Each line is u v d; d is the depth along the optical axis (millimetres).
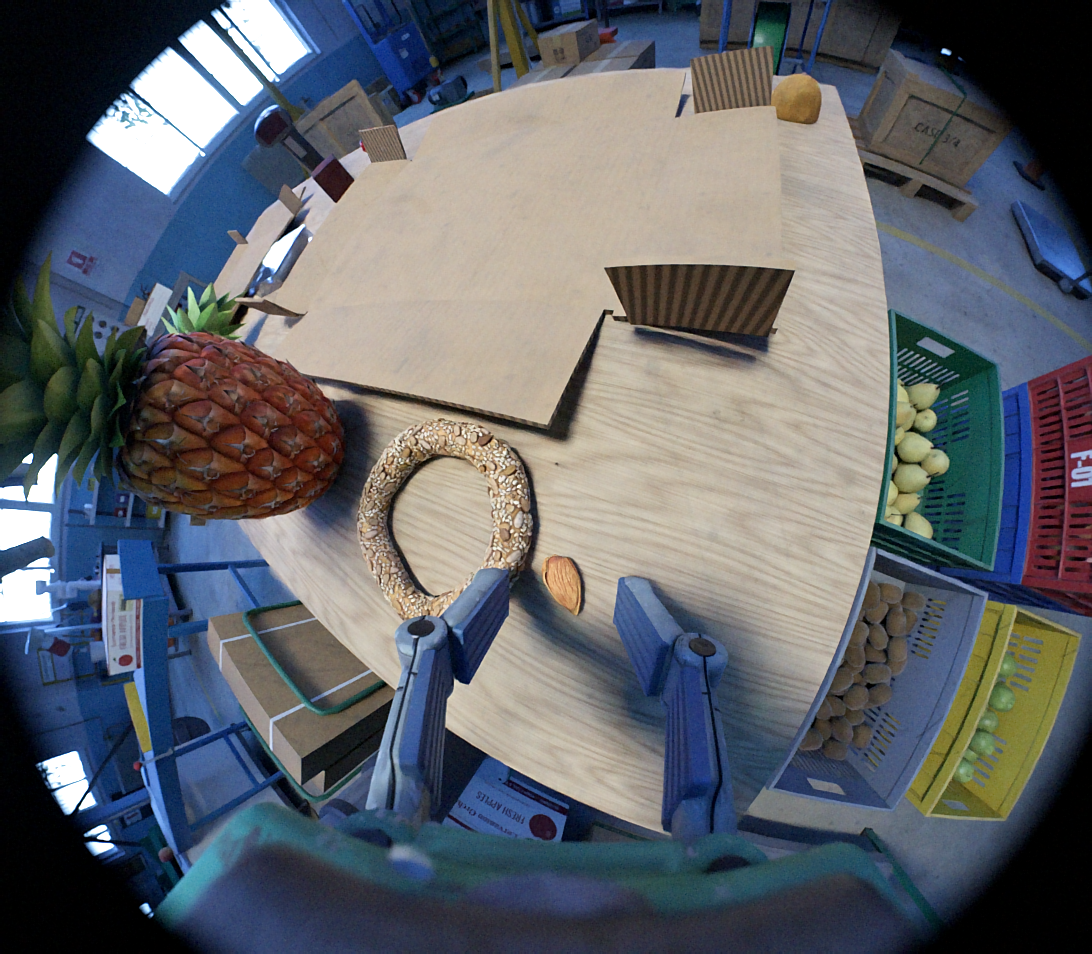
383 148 229
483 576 101
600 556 127
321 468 150
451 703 135
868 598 447
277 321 263
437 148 229
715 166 126
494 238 169
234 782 908
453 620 73
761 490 112
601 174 156
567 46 739
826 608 97
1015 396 307
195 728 1094
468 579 127
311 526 182
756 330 100
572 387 141
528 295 153
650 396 131
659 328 134
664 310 110
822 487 105
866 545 95
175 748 817
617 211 147
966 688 295
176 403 70
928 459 448
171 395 68
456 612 77
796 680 96
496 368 134
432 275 179
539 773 118
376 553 141
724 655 61
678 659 64
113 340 51
